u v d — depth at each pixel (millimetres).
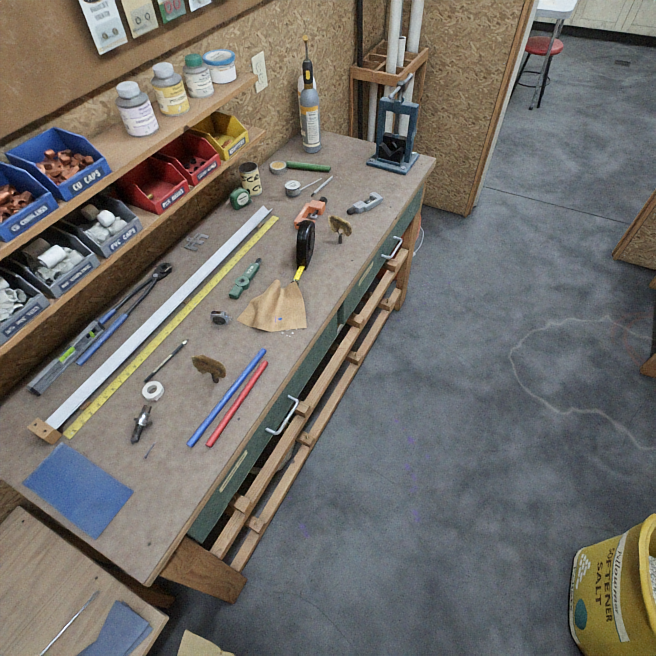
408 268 2135
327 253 1369
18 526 1203
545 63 3444
